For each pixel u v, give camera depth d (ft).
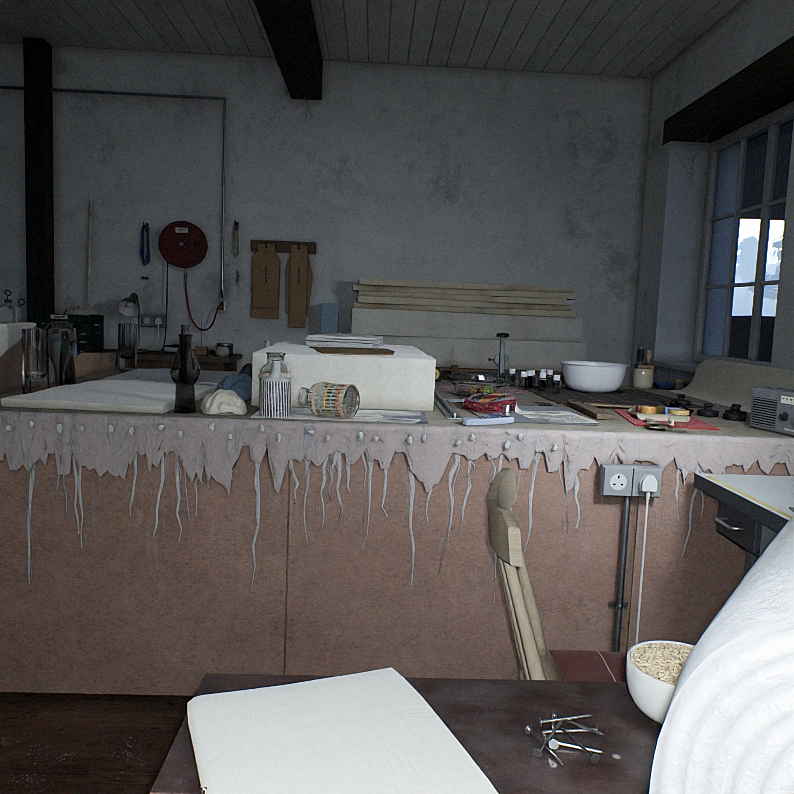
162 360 16.261
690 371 14.606
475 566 7.171
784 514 5.563
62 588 7.051
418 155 17.507
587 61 16.555
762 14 12.481
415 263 17.779
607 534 7.183
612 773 2.555
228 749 2.457
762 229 14.023
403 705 2.779
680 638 7.325
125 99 17.138
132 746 6.543
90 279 17.552
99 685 7.168
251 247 17.545
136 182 17.348
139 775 6.154
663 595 7.271
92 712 7.058
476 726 2.813
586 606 7.255
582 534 7.174
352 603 7.168
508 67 17.169
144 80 17.107
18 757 6.320
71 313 16.149
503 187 17.657
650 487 6.915
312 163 17.442
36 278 17.058
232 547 7.066
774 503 5.903
